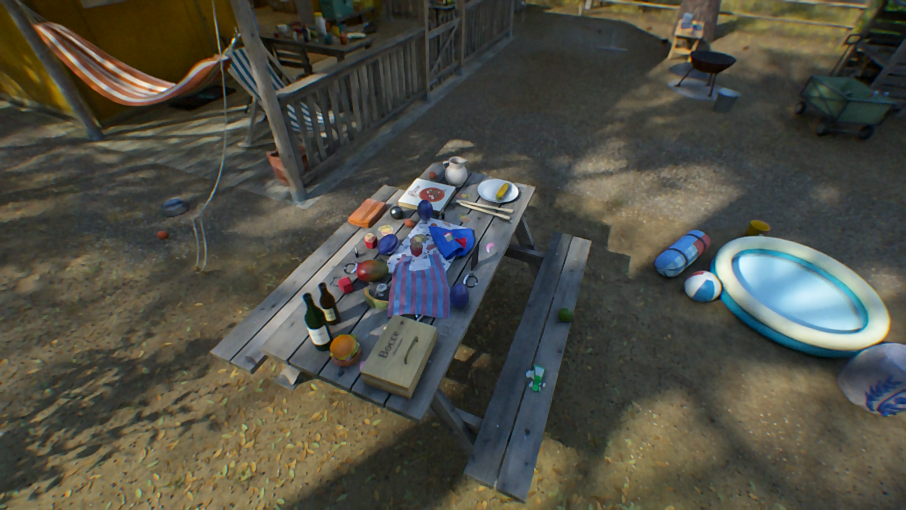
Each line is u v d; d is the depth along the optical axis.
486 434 1.592
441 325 1.628
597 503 1.798
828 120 5.183
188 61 5.077
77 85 4.109
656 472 1.903
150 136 4.314
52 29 3.420
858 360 2.154
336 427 2.020
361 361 1.492
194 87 3.111
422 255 1.937
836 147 4.593
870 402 2.108
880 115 4.502
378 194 2.845
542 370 1.795
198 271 2.738
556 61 6.751
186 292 2.661
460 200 2.271
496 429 1.608
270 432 1.992
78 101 3.996
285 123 3.143
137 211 3.317
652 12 10.086
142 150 4.081
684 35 6.639
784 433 2.064
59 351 2.301
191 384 2.174
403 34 4.358
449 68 5.671
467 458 1.928
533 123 4.849
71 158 3.921
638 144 4.504
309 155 3.507
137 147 4.131
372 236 1.938
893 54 5.304
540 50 7.229
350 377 1.441
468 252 1.969
